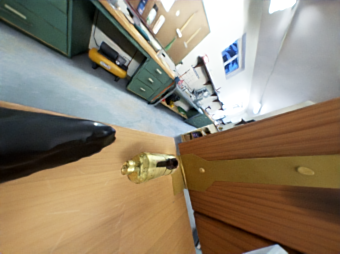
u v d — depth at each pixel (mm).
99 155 74
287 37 1004
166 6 935
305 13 788
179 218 98
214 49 1388
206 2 955
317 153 63
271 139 82
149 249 66
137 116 1343
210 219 97
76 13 729
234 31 1208
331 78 899
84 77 1014
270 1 941
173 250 78
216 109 3230
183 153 157
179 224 94
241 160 92
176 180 124
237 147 99
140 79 1285
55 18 698
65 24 731
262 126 89
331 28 720
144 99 1757
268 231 67
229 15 1063
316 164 61
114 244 55
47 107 649
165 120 1980
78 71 998
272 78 1532
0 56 608
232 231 81
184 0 915
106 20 996
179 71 1672
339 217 51
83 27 893
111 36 1123
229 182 94
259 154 84
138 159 73
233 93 2467
